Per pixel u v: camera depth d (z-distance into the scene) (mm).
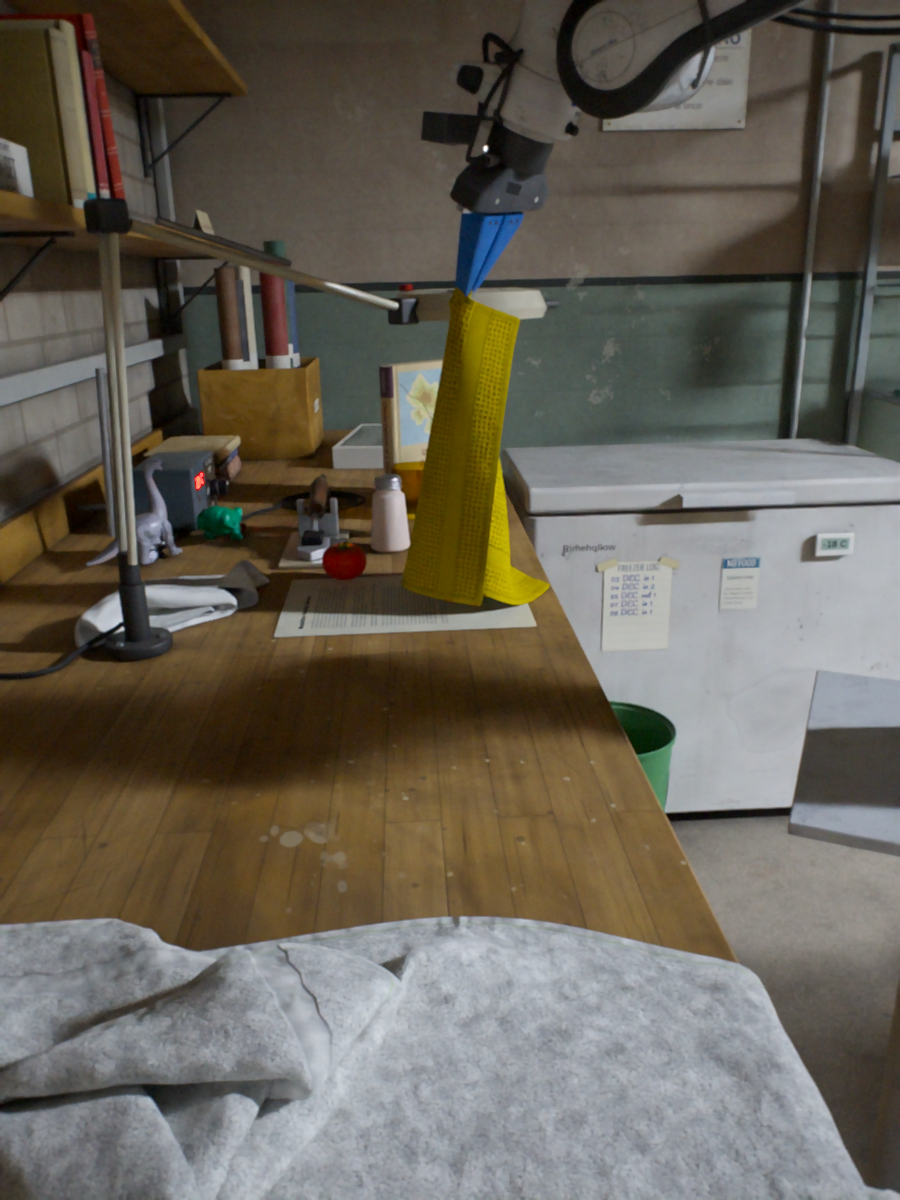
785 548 2055
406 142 2323
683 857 634
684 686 2149
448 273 2425
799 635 2123
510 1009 497
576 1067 462
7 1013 497
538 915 580
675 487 1996
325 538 1361
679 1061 465
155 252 1828
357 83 2276
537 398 2539
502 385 1029
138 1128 395
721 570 2064
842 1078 1553
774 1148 417
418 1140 425
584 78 750
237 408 2045
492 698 880
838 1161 411
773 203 2413
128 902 601
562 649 992
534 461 2274
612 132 2340
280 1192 402
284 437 2071
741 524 2032
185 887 614
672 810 2252
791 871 2091
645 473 2108
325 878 620
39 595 1205
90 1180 380
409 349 2481
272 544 1416
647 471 2129
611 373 2528
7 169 948
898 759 857
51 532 1426
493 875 620
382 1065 466
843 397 2582
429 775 746
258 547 1401
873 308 2510
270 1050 416
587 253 2427
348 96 2284
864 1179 1380
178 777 752
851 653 2144
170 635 1019
